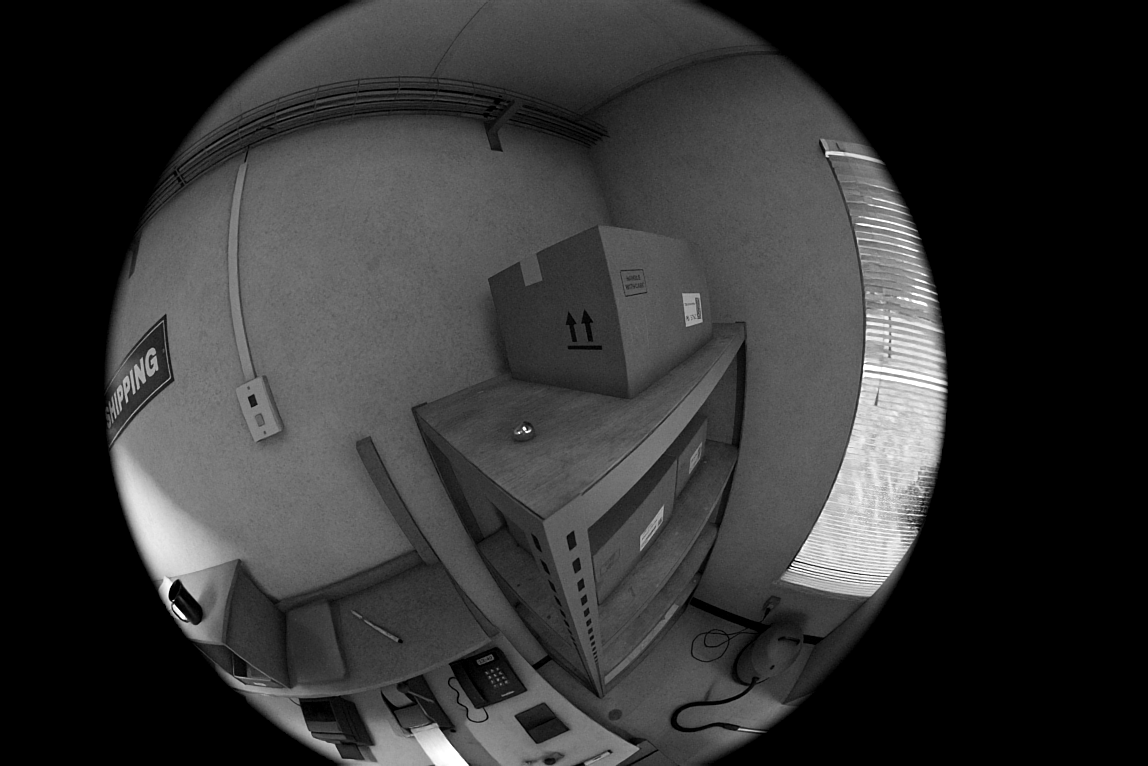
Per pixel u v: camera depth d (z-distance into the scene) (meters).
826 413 0.430
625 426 0.262
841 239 0.232
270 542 0.331
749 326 0.614
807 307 0.422
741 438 0.680
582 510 0.183
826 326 0.381
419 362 0.545
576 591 0.200
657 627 0.752
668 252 0.357
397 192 0.451
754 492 0.713
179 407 0.188
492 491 0.238
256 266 0.296
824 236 0.282
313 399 0.416
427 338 0.549
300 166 0.289
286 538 0.361
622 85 0.452
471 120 0.503
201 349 0.231
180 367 0.188
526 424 0.288
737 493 0.783
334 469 0.446
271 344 0.349
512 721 0.304
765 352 0.591
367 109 0.296
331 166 0.338
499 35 0.217
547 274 0.365
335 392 0.443
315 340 0.408
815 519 0.457
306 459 0.408
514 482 0.219
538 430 0.306
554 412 0.345
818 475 0.463
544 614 0.402
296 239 0.342
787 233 0.389
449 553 0.619
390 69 0.249
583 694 0.715
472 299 0.600
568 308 0.357
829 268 0.311
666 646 0.870
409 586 0.463
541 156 0.660
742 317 0.625
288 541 0.363
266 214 0.277
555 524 0.168
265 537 0.325
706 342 0.474
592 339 0.340
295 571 0.361
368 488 0.493
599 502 0.199
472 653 0.595
